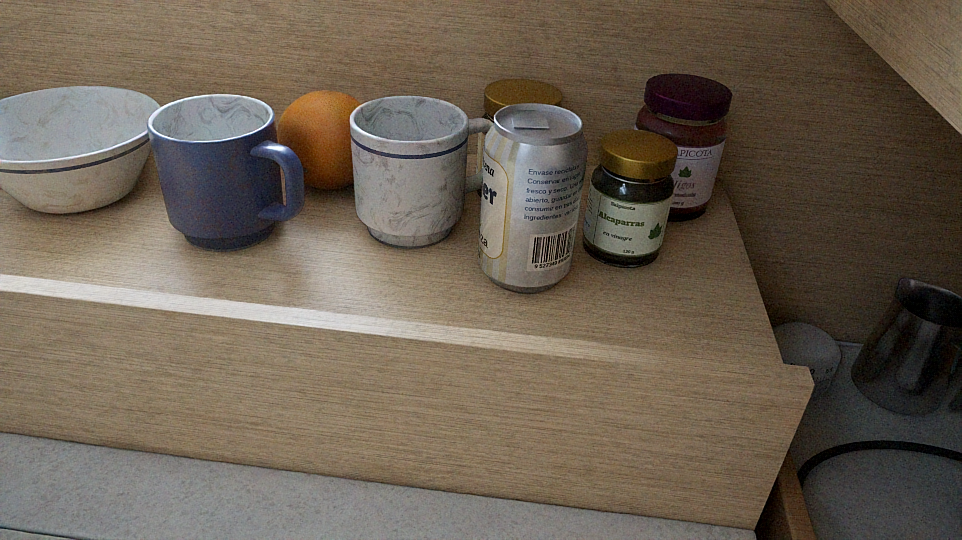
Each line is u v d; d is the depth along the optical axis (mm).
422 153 485
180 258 512
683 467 448
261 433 475
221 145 468
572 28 604
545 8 597
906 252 682
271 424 469
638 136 516
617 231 512
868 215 666
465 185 556
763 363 414
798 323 696
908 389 649
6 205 558
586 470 459
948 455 619
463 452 463
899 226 668
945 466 616
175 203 495
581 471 461
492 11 603
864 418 658
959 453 618
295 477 486
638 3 587
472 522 465
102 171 522
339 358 430
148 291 439
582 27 602
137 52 659
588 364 411
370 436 465
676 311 492
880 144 628
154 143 477
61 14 647
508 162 442
